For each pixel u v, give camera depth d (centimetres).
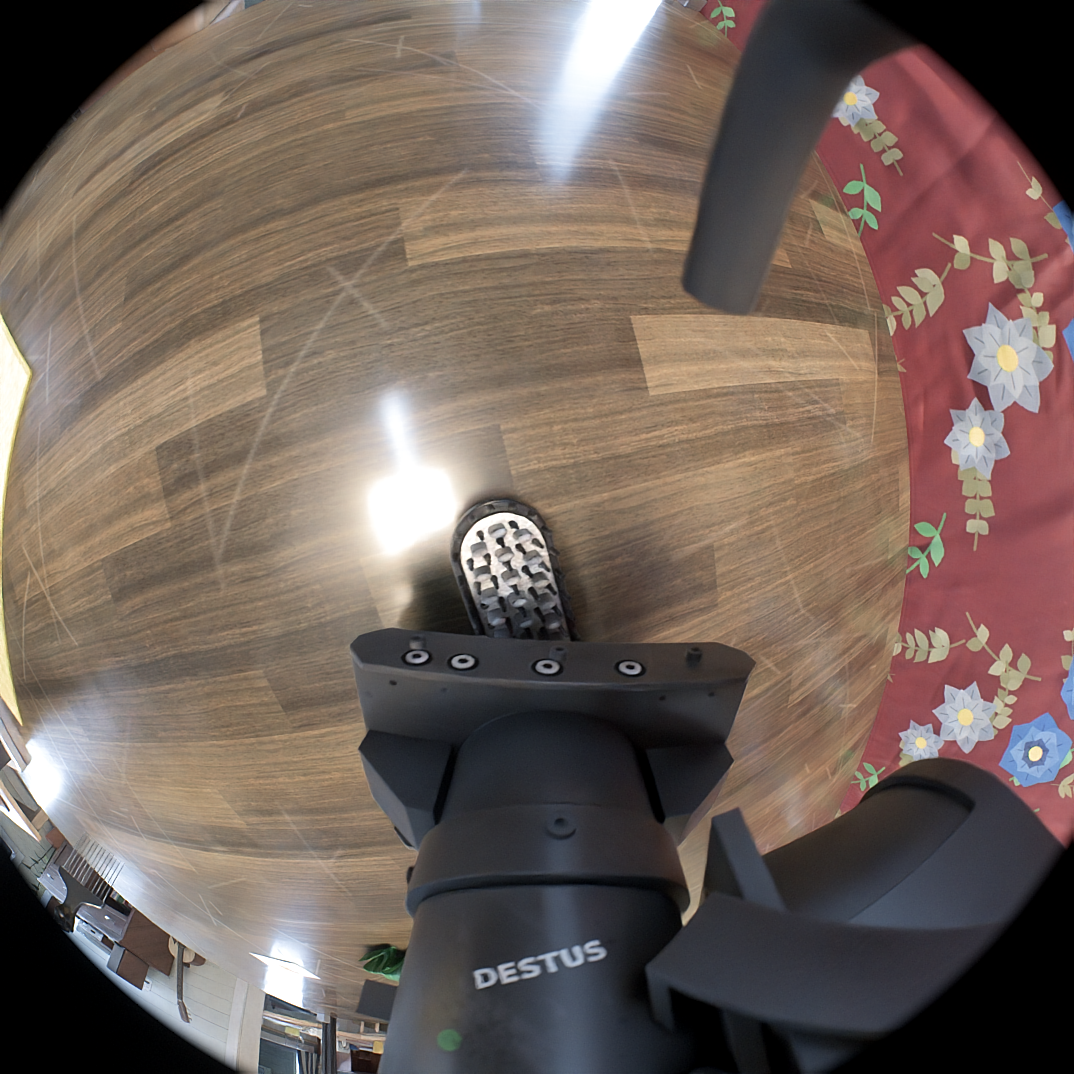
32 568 9.1
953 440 18.5
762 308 17.9
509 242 14.5
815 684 24.4
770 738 24.1
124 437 11.2
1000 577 14.9
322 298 13.1
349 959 20.1
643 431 17.3
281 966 18.7
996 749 12.0
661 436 17.6
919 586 24.8
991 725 13.5
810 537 21.2
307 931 18.2
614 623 18.6
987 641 16.0
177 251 10.1
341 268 13.0
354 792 17.0
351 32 7.6
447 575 16.4
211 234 10.5
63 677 10.5
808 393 19.6
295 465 14.1
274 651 15.0
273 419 13.5
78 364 9.1
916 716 24.2
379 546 15.5
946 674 20.8
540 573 13.9
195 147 7.9
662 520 18.3
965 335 13.7
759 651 21.6
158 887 13.3
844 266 19.3
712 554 19.4
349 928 19.0
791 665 22.9
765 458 19.3
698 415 17.9
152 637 13.0
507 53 11.2
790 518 20.5
